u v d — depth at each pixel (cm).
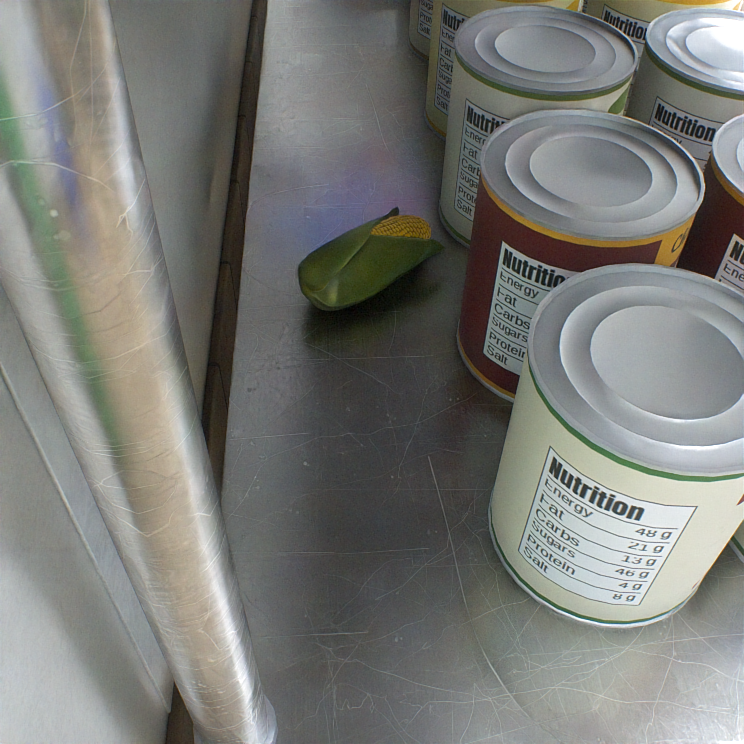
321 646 51.7
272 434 62.9
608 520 44.5
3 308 31.1
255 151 88.6
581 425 41.4
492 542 56.9
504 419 64.3
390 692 49.8
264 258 76.7
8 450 31.8
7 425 31.8
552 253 53.8
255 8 136.9
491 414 64.6
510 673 50.7
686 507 42.1
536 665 51.1
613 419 42.2
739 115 66.4
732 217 57.0
